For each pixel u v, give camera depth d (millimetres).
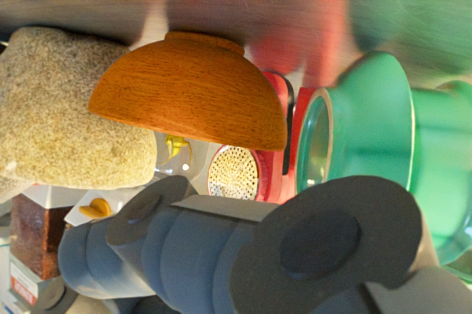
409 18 101
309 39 164
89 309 68
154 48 190
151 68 177
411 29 110
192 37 199
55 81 248
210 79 177
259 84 195
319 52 187
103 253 58
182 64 178
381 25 116
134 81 175
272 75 300
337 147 128
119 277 57
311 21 134
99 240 59
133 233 52
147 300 78
